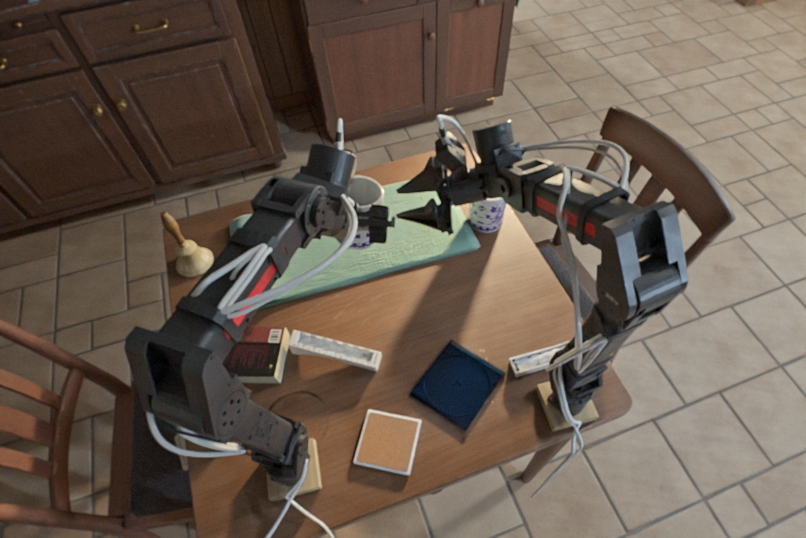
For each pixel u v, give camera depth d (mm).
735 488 1503
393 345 955
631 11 3086
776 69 2727
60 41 1543
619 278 524
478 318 986
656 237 558
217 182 2272
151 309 1892
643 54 2815
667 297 542
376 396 898
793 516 1456
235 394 483
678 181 1038
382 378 917
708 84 2651
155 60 1693
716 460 1551
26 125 1709
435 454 839
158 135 1919
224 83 1848
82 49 1584
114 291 1941
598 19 3033
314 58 1961
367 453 834
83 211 2079
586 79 2683
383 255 1066
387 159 2341
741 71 2717
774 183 2229
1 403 1685
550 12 3084
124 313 1884
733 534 1432
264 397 899
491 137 728
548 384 887
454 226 1107
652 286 529
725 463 1545
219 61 1781
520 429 861
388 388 906
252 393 904
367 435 851
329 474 823
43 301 1919
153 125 1879
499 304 1004
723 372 1717
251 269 475
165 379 474
